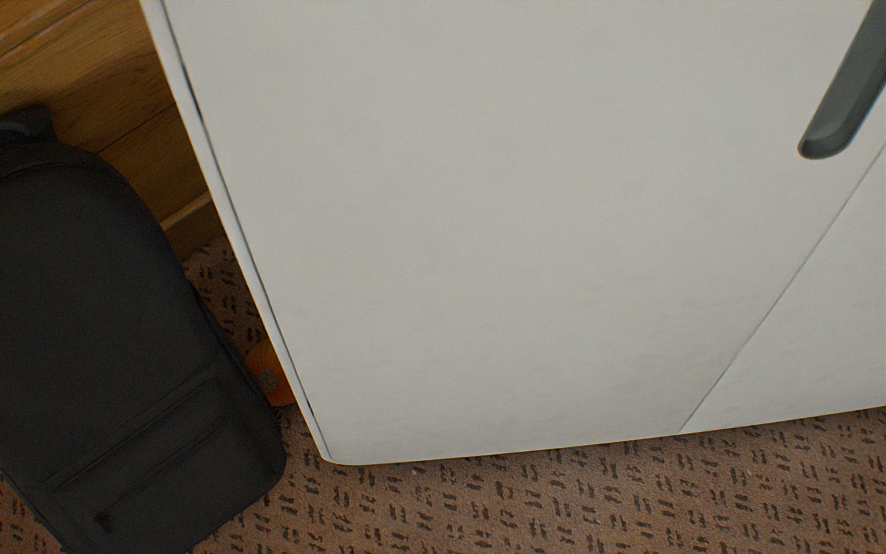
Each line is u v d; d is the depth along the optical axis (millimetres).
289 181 502
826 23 419
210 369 849
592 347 765
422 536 996
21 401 736
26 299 709
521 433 964
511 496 1020
